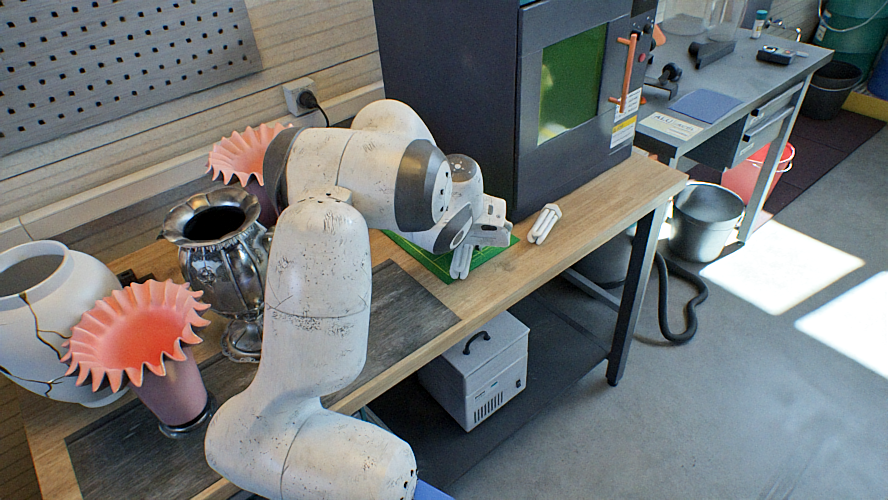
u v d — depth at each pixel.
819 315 2.241
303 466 0.591
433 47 1.271
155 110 1.320
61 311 0.853
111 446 0.961
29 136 1.171
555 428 1.934
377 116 0.684
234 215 1.031
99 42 1.170
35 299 0.840
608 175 1.492
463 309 1.155
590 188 1.452
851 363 2.060
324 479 0.582
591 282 2.249
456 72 1.246
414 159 0.588
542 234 1.284
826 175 2.955
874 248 2.513
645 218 1.553
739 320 2.247
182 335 0.840
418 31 1.288
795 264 2.467
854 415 1.902
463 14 1.141
